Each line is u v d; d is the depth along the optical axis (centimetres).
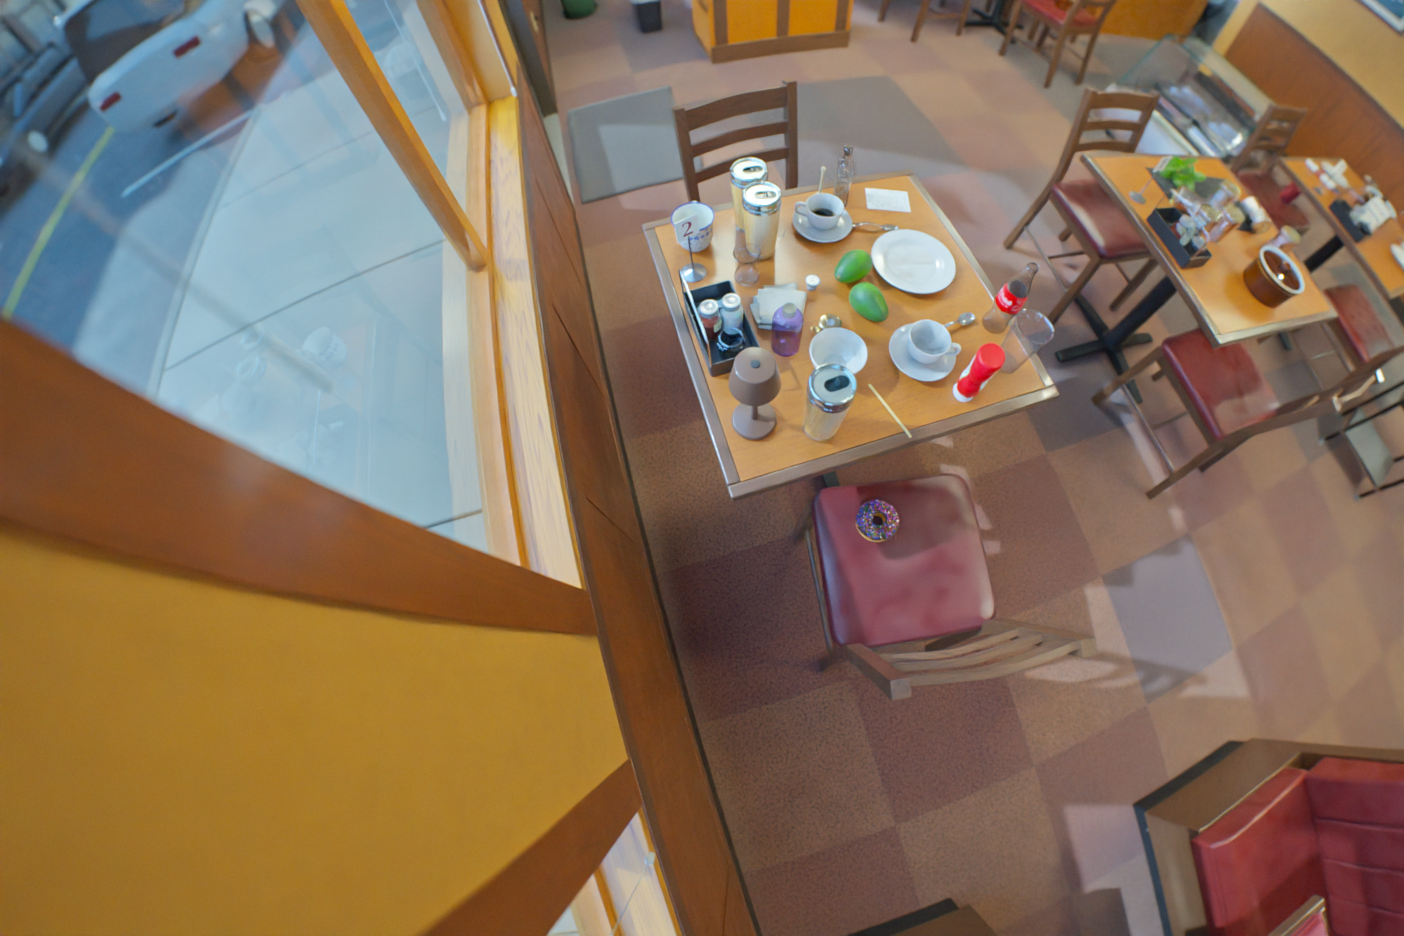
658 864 65.8
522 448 87.1
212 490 18.1
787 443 98.7
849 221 116.0
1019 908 122.4
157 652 13.4
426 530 37.8
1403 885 55.3
